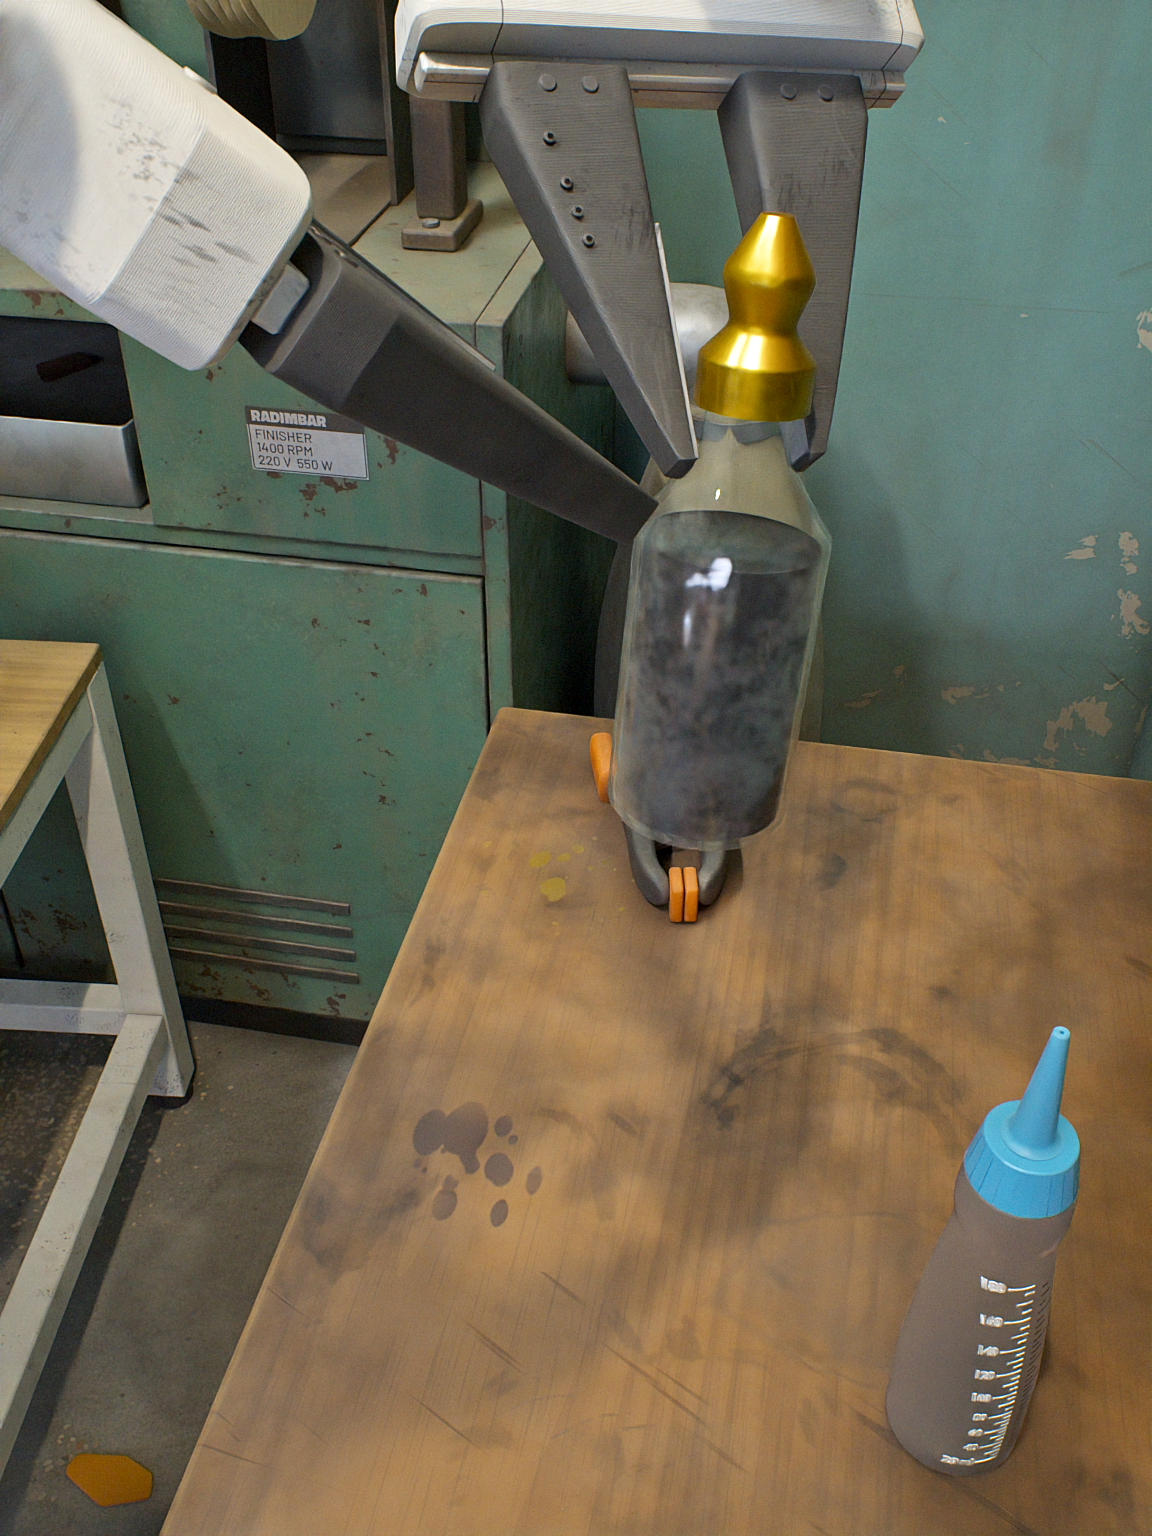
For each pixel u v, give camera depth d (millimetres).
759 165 394
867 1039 735
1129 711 1648
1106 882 829
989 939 792
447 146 1102
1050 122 1312
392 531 1122
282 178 214
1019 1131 472
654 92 399
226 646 1218
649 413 374
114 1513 1163
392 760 1257
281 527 1139
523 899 816
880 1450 568
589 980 767
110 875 1295
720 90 403
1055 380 1446
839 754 923
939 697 1684
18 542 1195
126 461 1156
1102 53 1273
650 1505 551
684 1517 548
